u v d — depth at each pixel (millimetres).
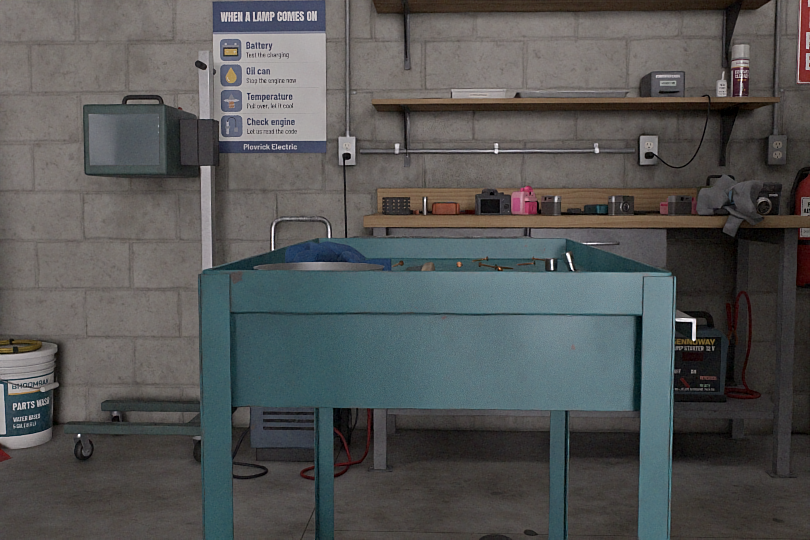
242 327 956
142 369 3764
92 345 3766
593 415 3150
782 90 3539
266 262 1232
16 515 2708
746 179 3578
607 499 2855
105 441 3540
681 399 3248
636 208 3584
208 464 935
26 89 3698
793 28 3523
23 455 3345
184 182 3694
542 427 3697
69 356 3775
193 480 3048
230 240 3705
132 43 3663
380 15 3602
